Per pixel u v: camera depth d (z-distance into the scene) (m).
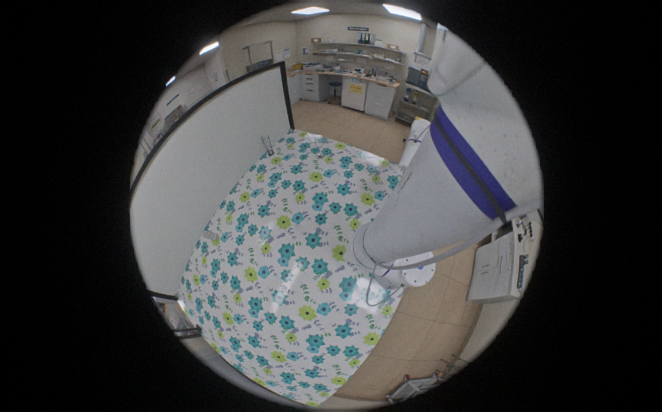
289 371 0.372
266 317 0.546
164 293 0.311
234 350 0.378
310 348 0.478
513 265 0.554
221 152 0.691
